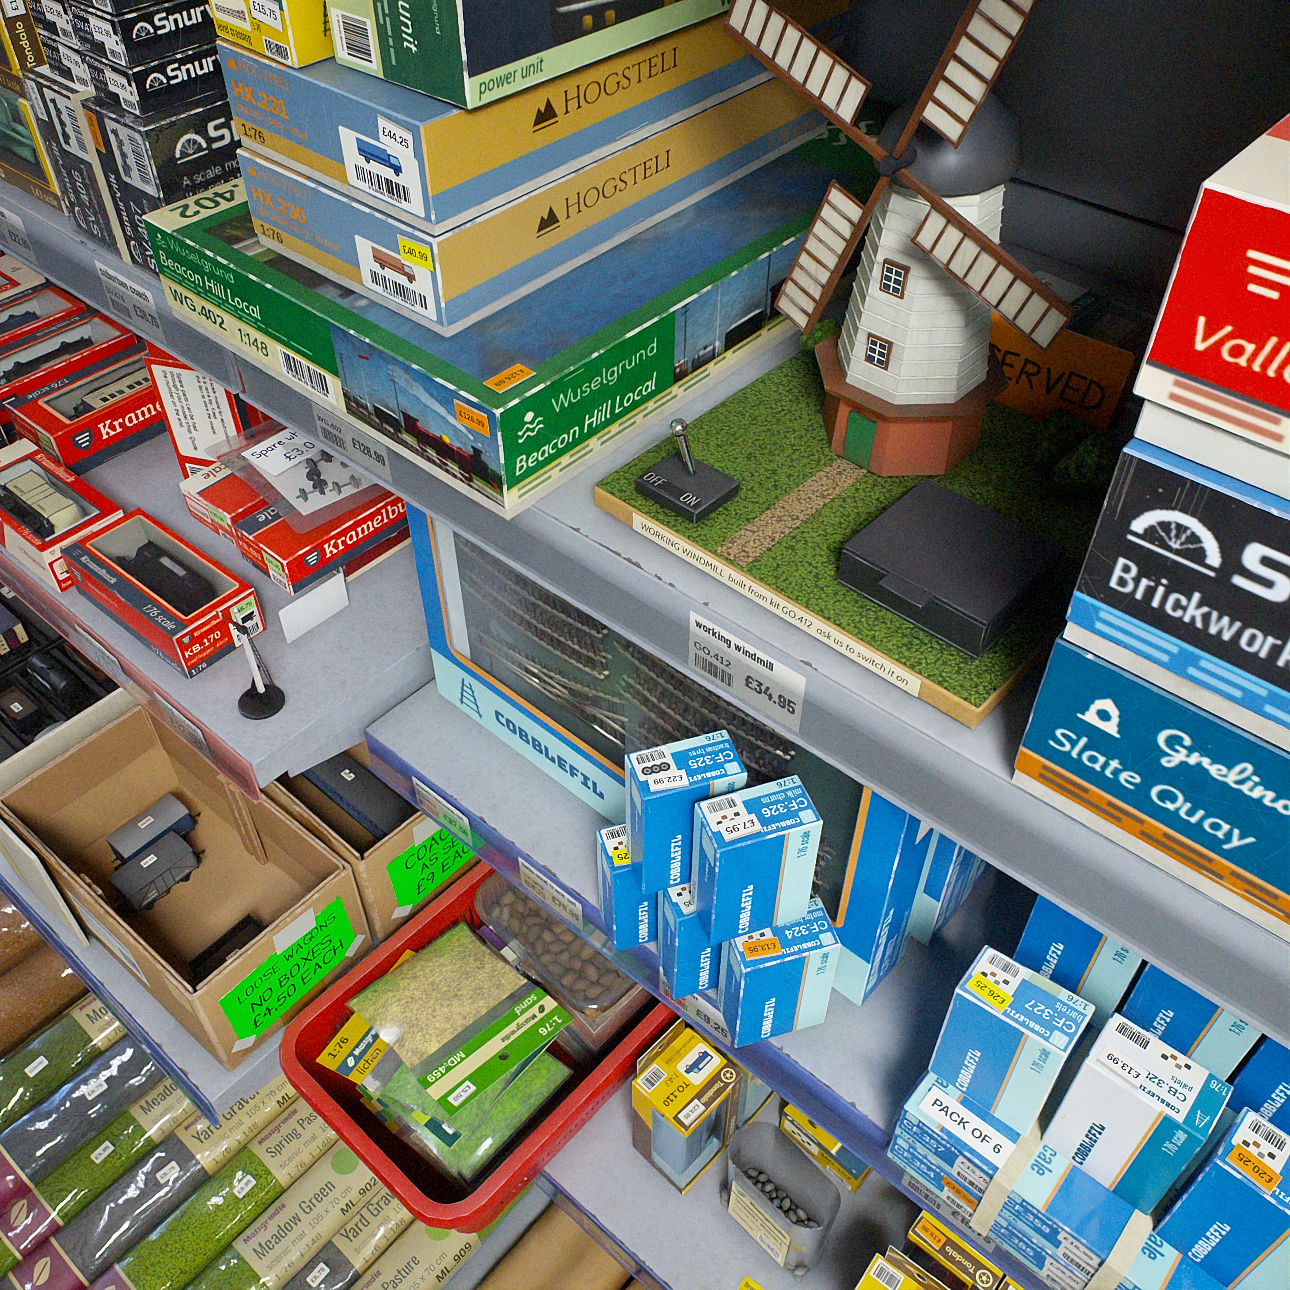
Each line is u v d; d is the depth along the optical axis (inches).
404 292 21.62
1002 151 18.13
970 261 17.83
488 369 20.93
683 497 20.68
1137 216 26.78
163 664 36.37
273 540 32.94
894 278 19.54
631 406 22.84
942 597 18.22
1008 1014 23.32
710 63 23.37
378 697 36.52
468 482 21.87
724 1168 42.72
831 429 22.10
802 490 21.30
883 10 28.11
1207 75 24.32
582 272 23.30
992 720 18.41
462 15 18.14
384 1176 36.99
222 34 21.36
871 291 20.02
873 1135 28.29
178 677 35.99
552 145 21.24
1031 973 23.94
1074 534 20.50
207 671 36.16
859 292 20.58
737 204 25.32
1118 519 13.87
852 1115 28.46
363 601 38.30
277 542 32.88
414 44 19.09
